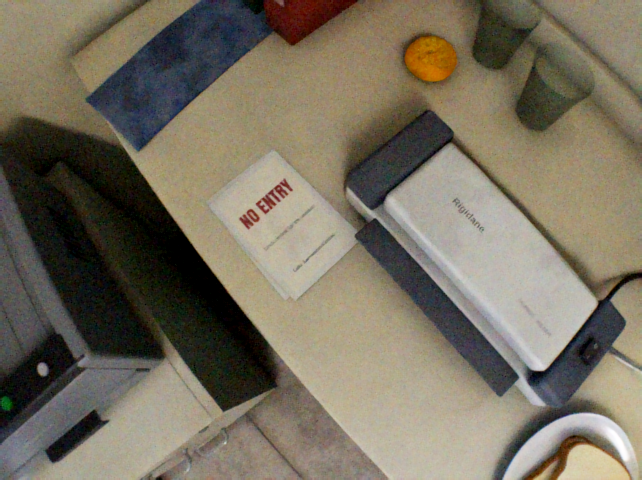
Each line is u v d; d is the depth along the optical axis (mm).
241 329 1368
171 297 916
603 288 482
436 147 459
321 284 493
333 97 568
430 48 550
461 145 544
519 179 529
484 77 577
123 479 594
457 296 446
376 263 500
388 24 608
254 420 1278
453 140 546
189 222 519
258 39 600
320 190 528
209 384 686
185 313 929
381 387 457
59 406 461
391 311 482
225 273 499
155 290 828
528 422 437
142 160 546
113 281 681
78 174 869
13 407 399
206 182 534
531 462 414
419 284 451
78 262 581
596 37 504
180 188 533
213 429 854
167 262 1184
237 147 548
